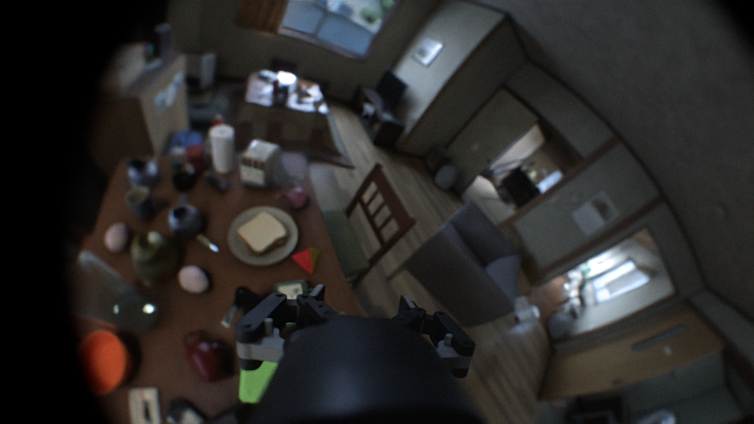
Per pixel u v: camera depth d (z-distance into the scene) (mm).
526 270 2593
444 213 2584
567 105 1838
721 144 374
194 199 320
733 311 590
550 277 2414
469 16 1471
